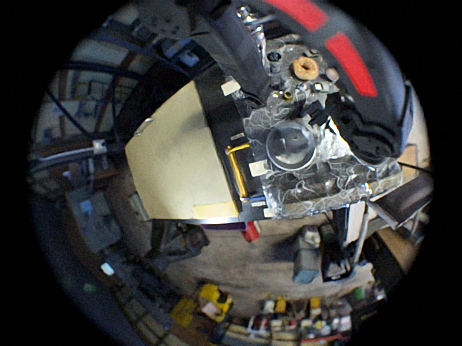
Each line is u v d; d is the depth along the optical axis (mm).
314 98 281
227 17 53
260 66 156
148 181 684
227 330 2658
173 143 516
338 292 1198
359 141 95
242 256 1800
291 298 1698
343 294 1146
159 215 737
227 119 413
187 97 428
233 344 1856
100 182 2825
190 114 444
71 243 3457
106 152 655
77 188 3473
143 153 638
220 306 2058
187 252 1619
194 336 2268
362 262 542
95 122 1385
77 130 1137
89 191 4116
